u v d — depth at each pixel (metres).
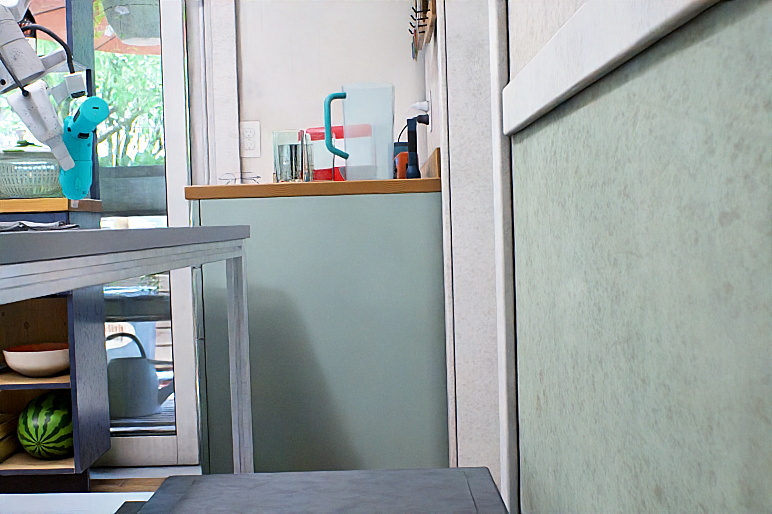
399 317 2.303
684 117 0.510
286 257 2.297
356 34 3.197
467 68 2.206
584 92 0.755
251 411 2.312
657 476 0.581
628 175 0.629
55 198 2.830
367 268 2.298
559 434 0.910
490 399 2.237
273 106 3.206
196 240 1.643
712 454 0.481
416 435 2.314
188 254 1.662
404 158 2.575
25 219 2.843
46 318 3.191
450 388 2.241
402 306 2.302
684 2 0.467
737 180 0.437
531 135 1.023
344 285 2.300
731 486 0.455
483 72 2.207
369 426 2.313
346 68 3.201
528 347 1.091
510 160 1.184
